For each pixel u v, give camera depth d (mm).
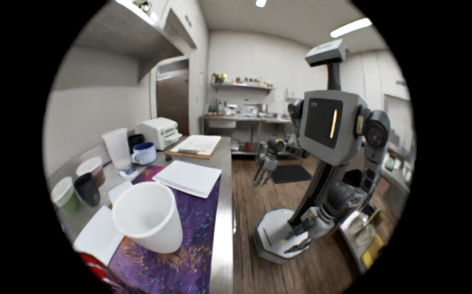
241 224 960
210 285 64
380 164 111
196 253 114
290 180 1624
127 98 432
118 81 328
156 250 75
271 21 1314
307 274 299
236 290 309
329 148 295
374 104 855
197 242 134
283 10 854
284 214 791
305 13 696
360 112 162
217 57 2154
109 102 307
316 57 259
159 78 1628
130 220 90
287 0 547
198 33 1277
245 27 1716
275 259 466
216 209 210
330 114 276
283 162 2243
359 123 168
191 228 160
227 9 1084
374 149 122
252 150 2339
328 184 420
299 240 517
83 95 137
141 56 388
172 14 494
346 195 149
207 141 616
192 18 870
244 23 1554
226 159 435
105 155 295
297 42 1849
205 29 1566
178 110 1855
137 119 553
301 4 508
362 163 1135
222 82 2281
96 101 222
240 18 1375
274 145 536
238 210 1142
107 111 305
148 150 342
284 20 1156
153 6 223
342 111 228
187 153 454
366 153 167
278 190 1441
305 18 837
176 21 633
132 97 472
